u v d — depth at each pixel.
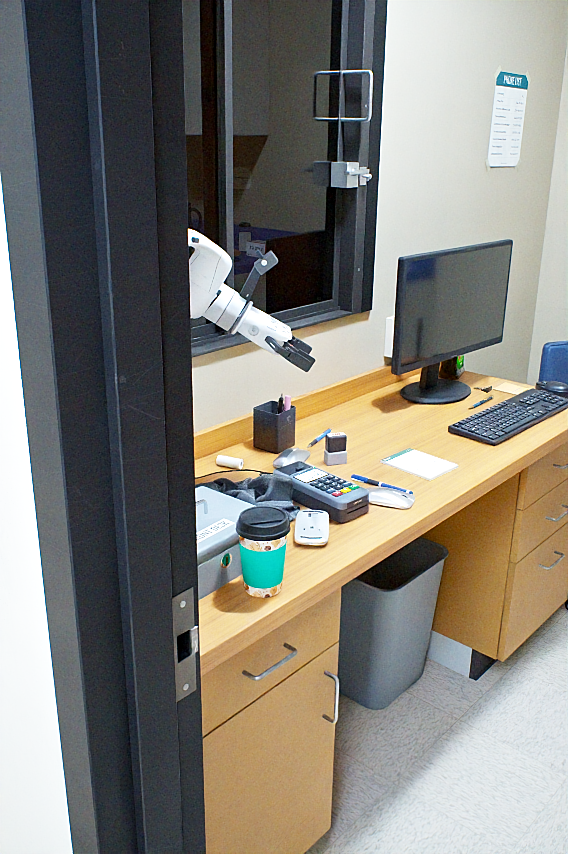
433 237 2.448
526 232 2.900
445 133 2.360
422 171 2.320
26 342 0.649
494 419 2.101
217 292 1.522
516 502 2.101
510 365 3.067
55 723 0.825
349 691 2.246
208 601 1.337
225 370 1.913
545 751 2.077
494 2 2.386
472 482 1.786
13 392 0.707
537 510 2.169
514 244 2.853
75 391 0.652
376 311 2.318
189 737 0.873
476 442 2.007
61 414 0.647
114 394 0.666
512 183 2.735
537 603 2.351
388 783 1.972
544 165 2.879
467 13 2.296
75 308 0.633
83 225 0.620
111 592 0.735
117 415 0.671
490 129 2.543
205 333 1.932
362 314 2.270
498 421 2.090
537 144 2.801
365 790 1.951
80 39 0.580
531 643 2.508
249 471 1.827
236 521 1.407
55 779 0.862
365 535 1.554
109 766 0.790
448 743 2.102
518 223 2.837
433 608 2.260
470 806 1.908
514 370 3.105
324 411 2.204
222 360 1.897
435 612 2.370
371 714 2.202
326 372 2.211
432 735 2.128
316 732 1.576
